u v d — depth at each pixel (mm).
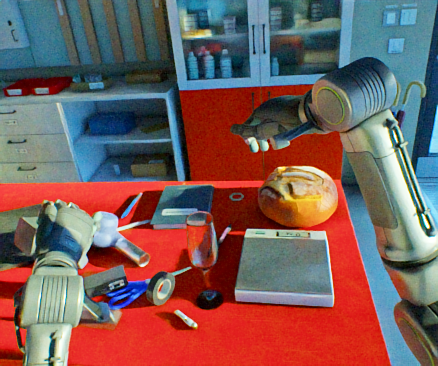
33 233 834
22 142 2508
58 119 2432
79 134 2621
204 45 2555
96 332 794
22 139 2536
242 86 2244
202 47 2372
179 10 2274
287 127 575
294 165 2449
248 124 676
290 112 564
